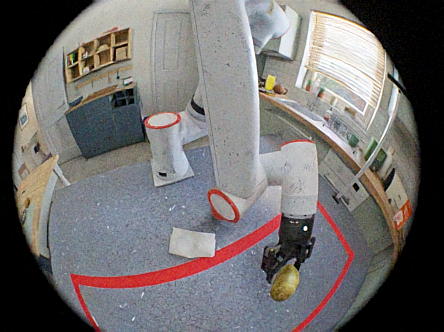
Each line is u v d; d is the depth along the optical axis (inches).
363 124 24.35
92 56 24.12
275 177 9.41
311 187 7.10
